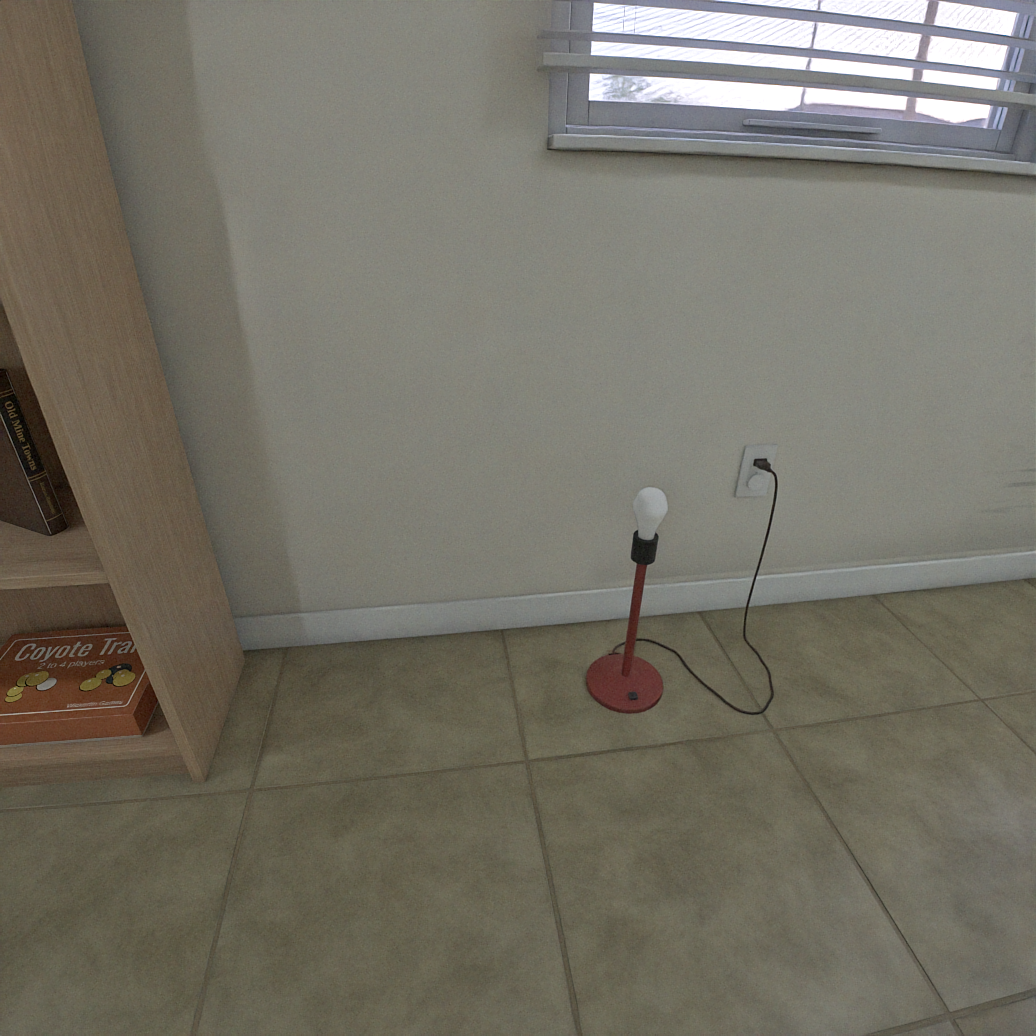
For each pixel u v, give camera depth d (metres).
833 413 1.154
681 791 0.955
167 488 0.895
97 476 0.703
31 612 1.070
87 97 0.703
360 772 0.979
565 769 0.991
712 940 0.760
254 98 0.775
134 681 0.952
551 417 1.073
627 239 0.938
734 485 1.205
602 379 1.051
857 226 0.977
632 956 0.744
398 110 0.807
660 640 1.270
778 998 0.701
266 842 0.869
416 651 1.232
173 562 0.900
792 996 0.702
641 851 0.868
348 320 0.939
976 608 1.370
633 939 0.762
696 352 1.050
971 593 1.421
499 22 0.773
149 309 0.886
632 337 1.020
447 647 1.244
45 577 0.742
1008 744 1.029
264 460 1.035
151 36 0.723
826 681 1.168
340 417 1.016
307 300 0.915
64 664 0.980
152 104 0.760
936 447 1.233
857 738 1.046
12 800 0.909
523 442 1.090
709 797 0.946
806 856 0.859
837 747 1.029
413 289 0.930
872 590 1.405
